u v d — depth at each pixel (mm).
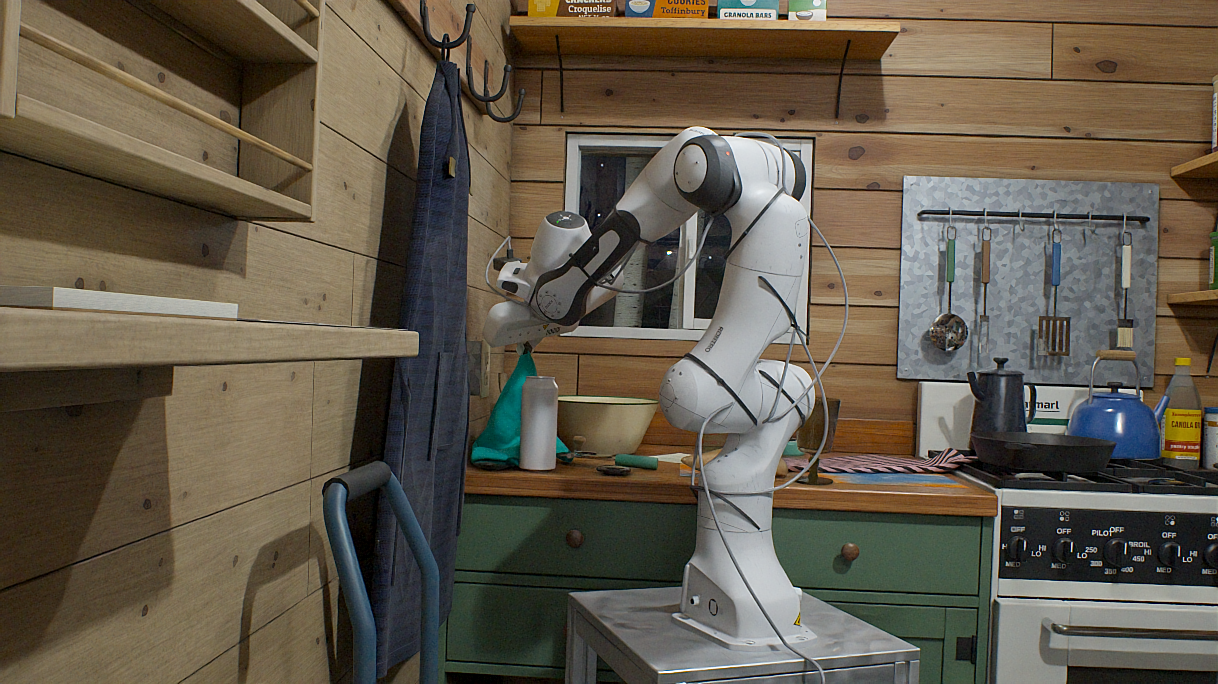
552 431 1744
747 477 1378
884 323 2283
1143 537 1658
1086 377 2236
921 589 1667
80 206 663
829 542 1679
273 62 893
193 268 826
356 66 1217
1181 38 2238
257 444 967
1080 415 2030
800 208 1344
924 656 1673
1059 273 2180
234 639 926
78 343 324
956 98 2274
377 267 1335
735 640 1294
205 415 857
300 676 1098
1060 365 2241
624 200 1538
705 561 1388
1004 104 2266
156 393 731
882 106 2286
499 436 1868
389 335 682
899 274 2281
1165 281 2237
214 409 873
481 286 2045
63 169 643
